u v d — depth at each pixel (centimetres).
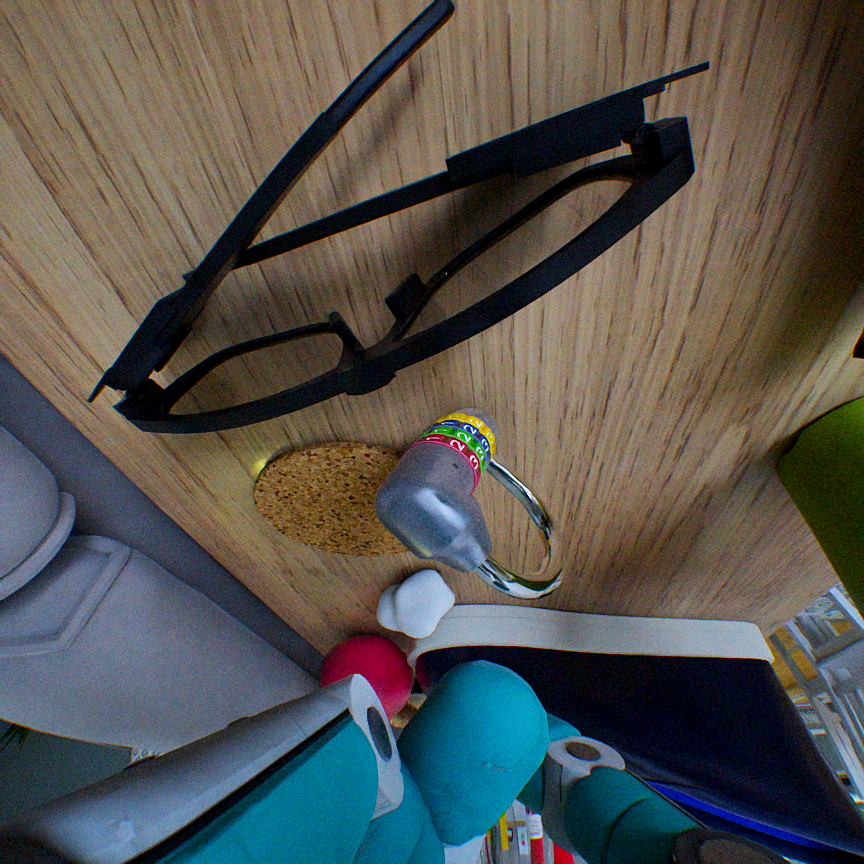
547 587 11.7
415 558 24.5
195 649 24.5
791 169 9.8
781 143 9.4
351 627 33.4
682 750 24.0
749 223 10.8
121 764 317.9
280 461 17.4
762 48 8.2
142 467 18.7
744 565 24.9
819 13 7.7
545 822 7.6
